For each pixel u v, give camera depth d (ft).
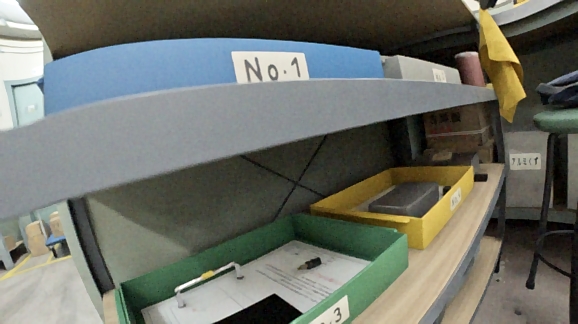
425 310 0.765
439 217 1.281
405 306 0.825
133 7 1.057
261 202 2.062
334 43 2.531
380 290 0.930
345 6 1.647
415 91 0.660
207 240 1.793
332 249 1.409
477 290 1.652
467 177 1.650
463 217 1.354
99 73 0.414
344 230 1.334
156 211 1.593
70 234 1.252
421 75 1.192
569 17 1.833
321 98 0.438
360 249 1.273
